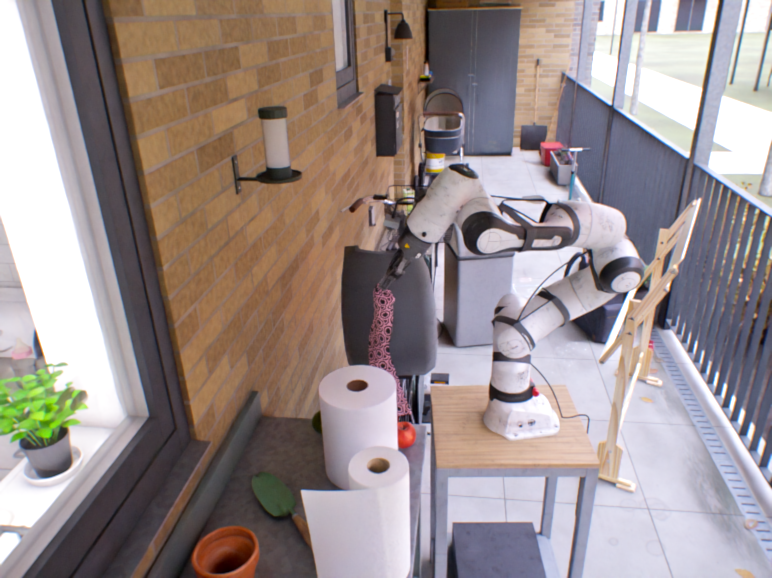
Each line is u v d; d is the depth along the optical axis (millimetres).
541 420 1754
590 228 1388
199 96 1371
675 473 2729
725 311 3043
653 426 3037
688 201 3567
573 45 8744
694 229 3539
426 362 2027
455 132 6206
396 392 1588
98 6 1014
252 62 1699
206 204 1425
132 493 1166
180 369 1334
